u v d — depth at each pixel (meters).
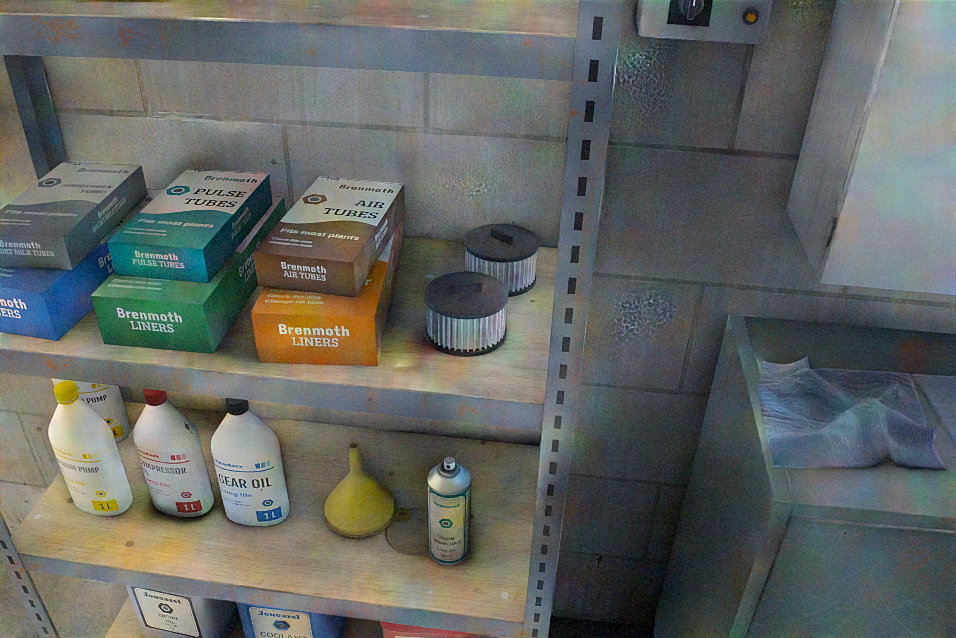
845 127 0.948
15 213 1.047
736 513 1.116
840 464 0.992
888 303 1.245
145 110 1.226
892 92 0.859
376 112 1.181
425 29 0.713
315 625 1.483
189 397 1.553
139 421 1.235
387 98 1.167
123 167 1.182
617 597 1.719
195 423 1.522
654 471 1.503
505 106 1.151
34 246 1.005
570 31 0.710
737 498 1.119
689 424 1.430
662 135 1.145
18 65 1.195
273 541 1.285
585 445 1.489
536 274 1.186
